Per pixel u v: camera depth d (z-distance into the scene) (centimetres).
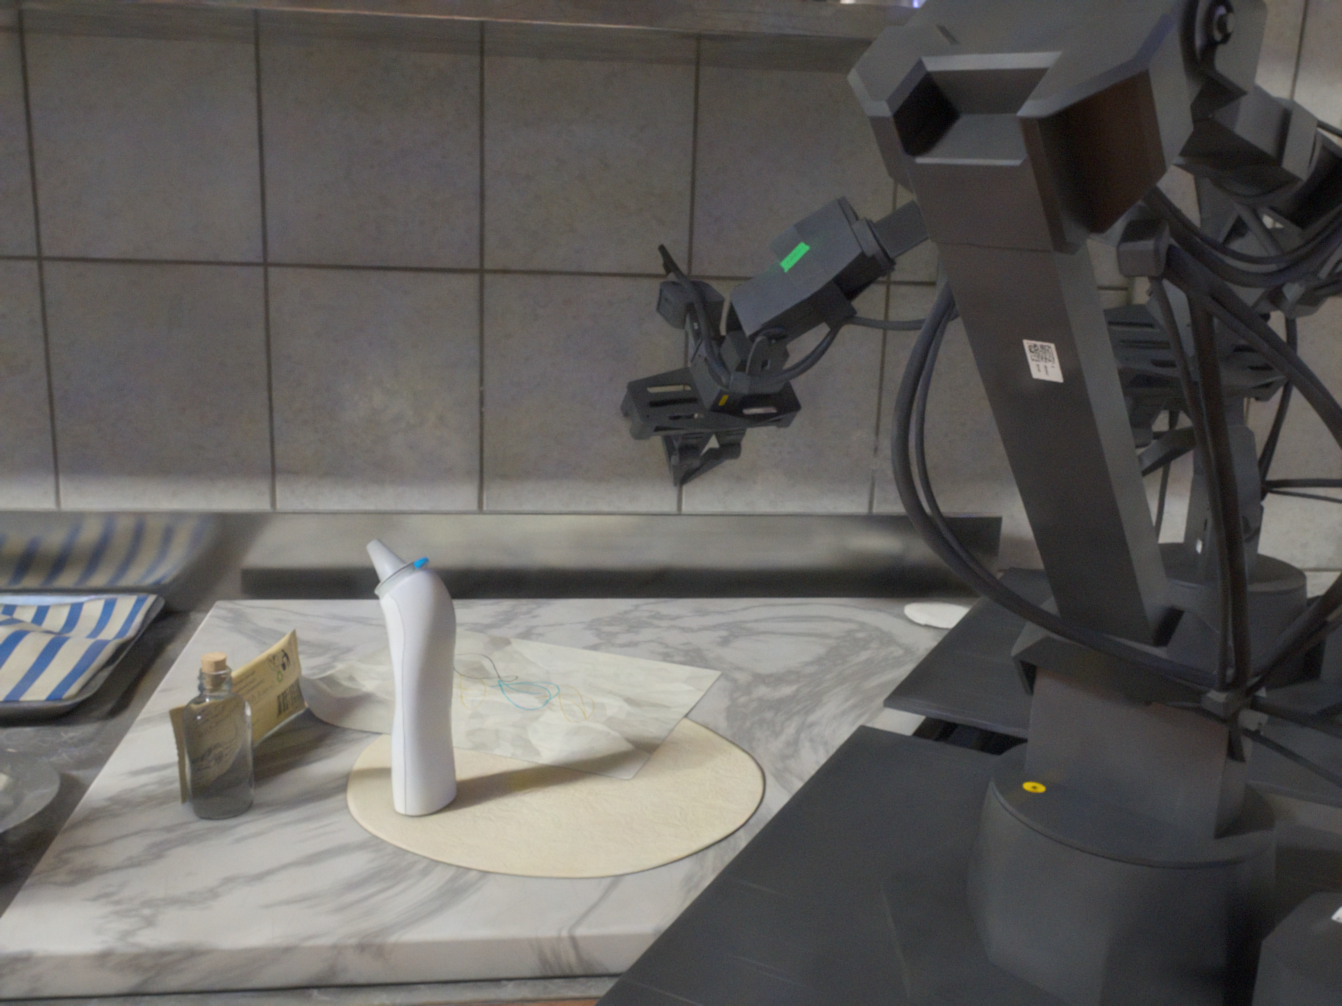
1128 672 53.8
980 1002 55.6
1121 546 48.5
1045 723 59.8
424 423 126.4
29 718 99.0
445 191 121.4
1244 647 48.6
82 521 121.3
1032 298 41.1
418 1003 67.8
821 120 124.1
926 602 124.2
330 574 125.4
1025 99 38.3
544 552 127.5
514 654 108.5
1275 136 51.7
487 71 119.3
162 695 97.7
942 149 39.2
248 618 114.8
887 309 129.3
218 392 123.3
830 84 123.3
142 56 115.4
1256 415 137.0
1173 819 56.3
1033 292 40.9
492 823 80.2
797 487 132.7
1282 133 52.2
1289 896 66.7
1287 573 95.0
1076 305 41.1
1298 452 138.7
